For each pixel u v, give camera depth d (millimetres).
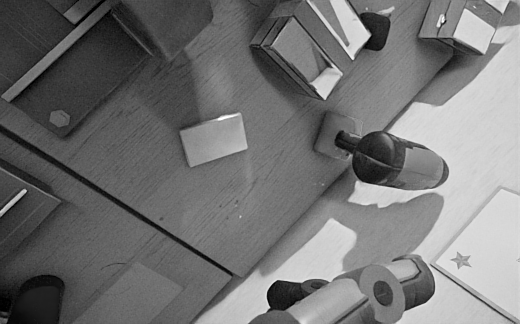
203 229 502
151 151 412
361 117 574
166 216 461
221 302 602
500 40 604
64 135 345
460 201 454
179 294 557
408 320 397
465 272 390
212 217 501
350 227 537
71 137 361
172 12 189
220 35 396
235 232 537
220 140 443
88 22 307
